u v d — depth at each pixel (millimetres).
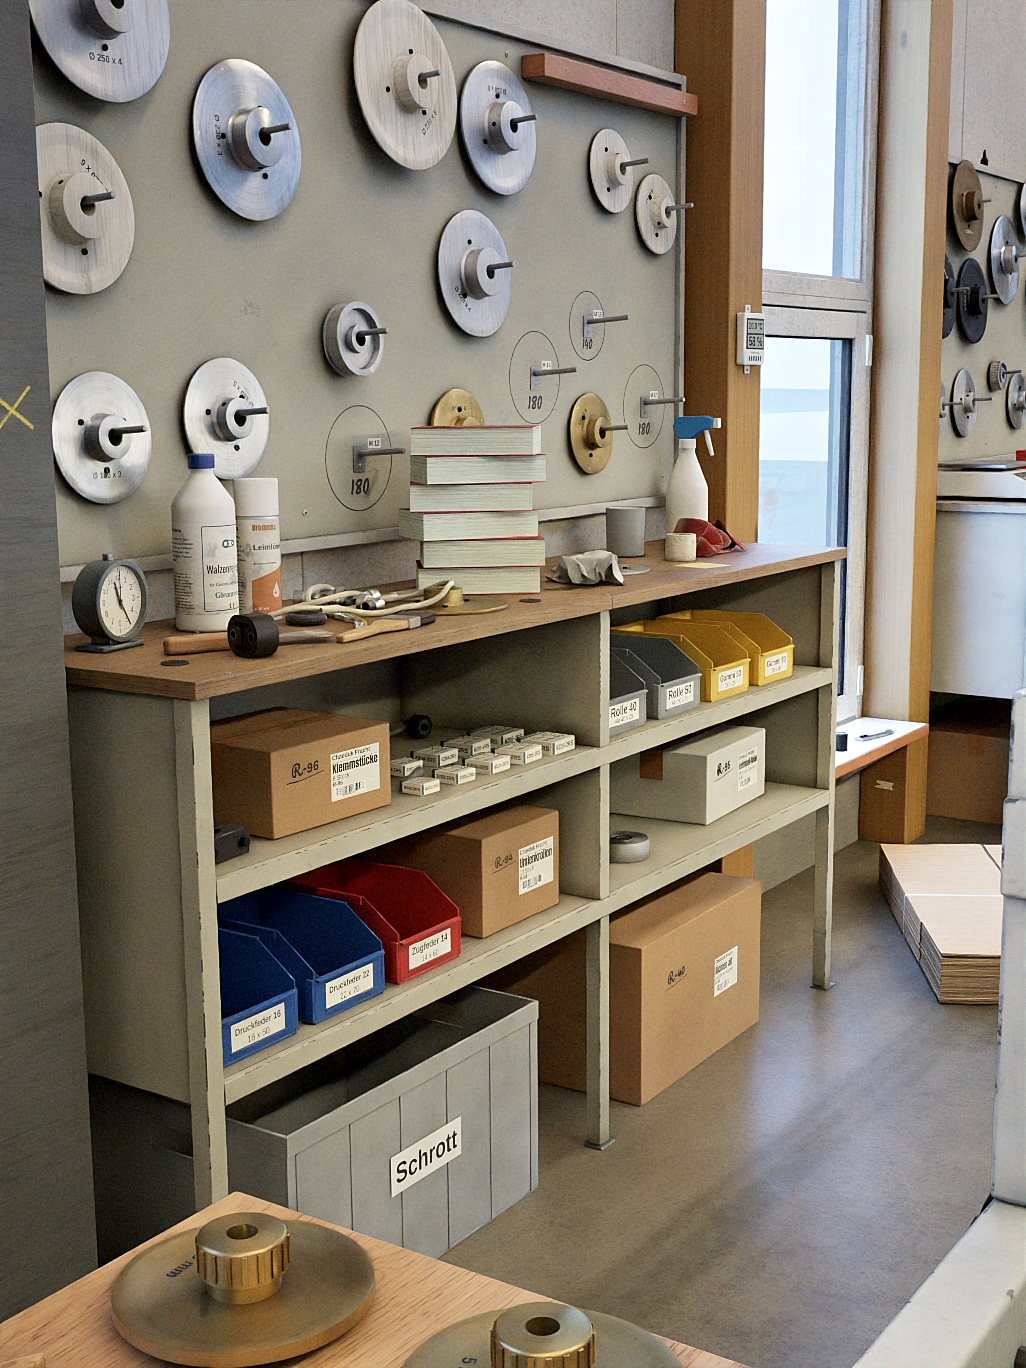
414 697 3005
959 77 4997
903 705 4738
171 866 2083
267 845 2226
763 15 3642
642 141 3477
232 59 2490
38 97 2216
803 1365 2275
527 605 2654
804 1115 3049
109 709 2103
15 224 1881
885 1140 2946
